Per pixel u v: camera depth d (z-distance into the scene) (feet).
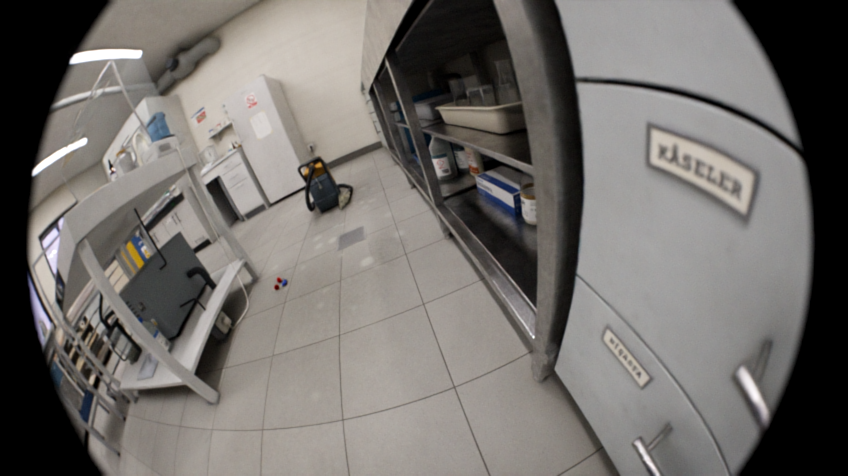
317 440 1.495
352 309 2.755
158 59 4.020
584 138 0.516
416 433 1.441
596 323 0.726
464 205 2.764
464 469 1.128
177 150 2.464
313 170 4.968
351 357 2.187
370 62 2.939
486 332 2.009
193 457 1.154
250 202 8.730
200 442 1.368
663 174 0.318
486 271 1.880
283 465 1.281
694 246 0.278
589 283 0.721
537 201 0.787
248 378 2.185
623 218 0.485
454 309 2.335
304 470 1.250
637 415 0.491
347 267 3.517
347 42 8.222
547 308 0.991
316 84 8.882
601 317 0.689
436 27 1.595
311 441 1.489
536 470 0.964
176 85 6.172
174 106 6.324
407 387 1.790
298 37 7.460
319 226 5.228
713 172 0.187
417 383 1.799
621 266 0.539
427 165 2.752
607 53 0.304
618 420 0.611
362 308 2.723
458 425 1.417
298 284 3.548
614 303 0.604
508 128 1.387
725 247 0.193
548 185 0.685
